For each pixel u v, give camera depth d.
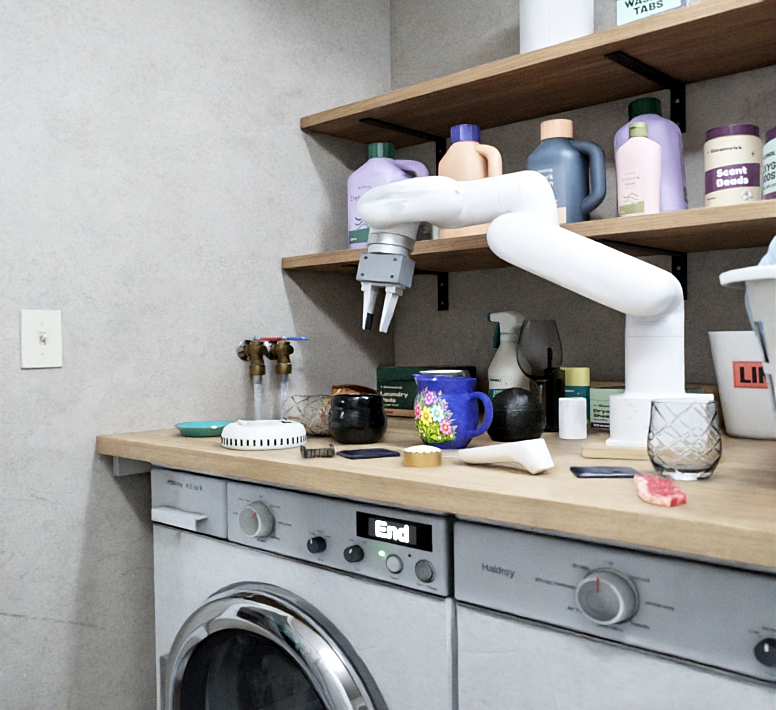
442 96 1.592
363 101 1.687
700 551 0.735
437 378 1.307
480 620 1.000
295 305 1.816
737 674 0.790
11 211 1.365
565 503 0.827
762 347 0.807
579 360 1.702
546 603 0.929
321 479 1.072
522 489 0.900
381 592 1.112
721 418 1.492
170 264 1.585
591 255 1.086
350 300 1.940
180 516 1.379
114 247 1.500
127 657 1.520
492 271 1.845
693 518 0.746
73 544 1.444
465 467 1.060
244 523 1.263
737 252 1.482
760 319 0.775
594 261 1.082
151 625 1.557
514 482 0.945
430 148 1.959
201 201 1.637
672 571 0.829
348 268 1.795
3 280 1.356
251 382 1.728
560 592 0.917
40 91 1.400
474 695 1.009
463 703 1.021
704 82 1.515
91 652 1.469
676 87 1.537
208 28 1.648
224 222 1.677
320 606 1.196
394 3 2.026
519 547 0.952
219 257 1.668
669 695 0.840
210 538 1.371
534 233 1.120
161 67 1.570
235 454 1.207
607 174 1.650
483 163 1.553
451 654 1.038
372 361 1.994
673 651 0.830
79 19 1.451
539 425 1.311
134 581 1.531
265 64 1.754
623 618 0.851
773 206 1.096
